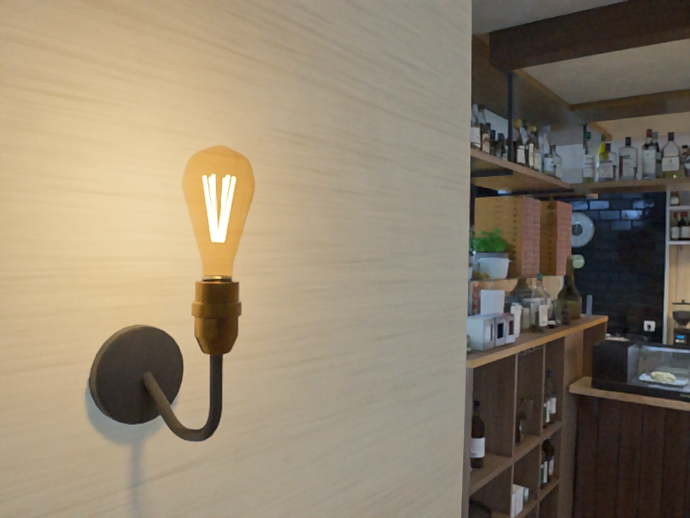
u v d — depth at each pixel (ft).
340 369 2.648
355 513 2.765
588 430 10.734
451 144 3.458
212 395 1.528
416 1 3.115
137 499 1.822
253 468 2.226
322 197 2.523
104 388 1.678
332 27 2.552
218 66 2.051
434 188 3.303
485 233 12.056
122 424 1.778
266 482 2.284
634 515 10.155
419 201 3.174
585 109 10.478
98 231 1.706
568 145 14.589
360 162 2.737
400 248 3.030
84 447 1.679
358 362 2.757
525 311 10.188
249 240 2.190
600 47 6.487
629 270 16.995
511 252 11.681
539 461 9.300
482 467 7.925
